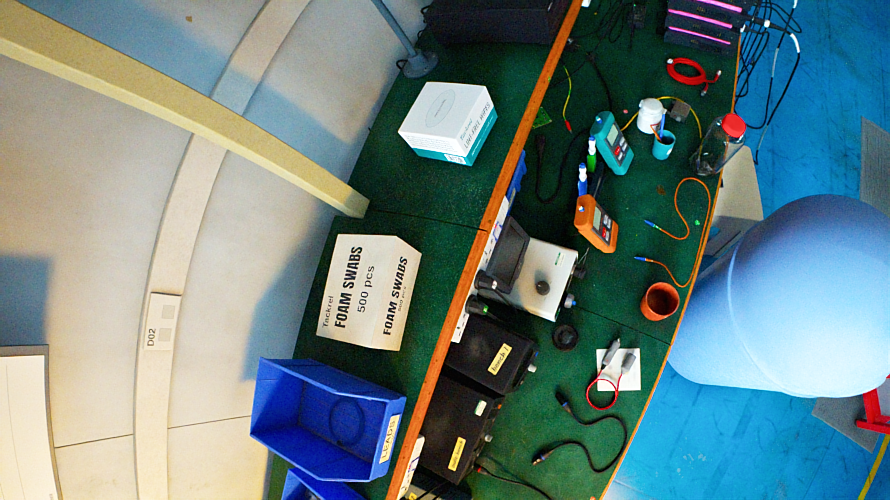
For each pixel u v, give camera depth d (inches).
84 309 10.68
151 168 10.56
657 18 18.72
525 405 34.13
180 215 13.09
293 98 15.11
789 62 27.79
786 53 27.24
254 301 21.33
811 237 13.70
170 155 11.06
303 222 21.85
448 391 31.35
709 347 31.96
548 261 28.39
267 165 13.73
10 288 6.56
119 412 14.56
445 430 31.94
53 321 9.24
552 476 33.98
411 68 18.13
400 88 19.09
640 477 55.34
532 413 33.97
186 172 12.04
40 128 4.58
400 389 21.96
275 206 19.01
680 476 52.61
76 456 12.32
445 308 20.18
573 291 30.94
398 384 21.97
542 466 34.24
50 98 4.19
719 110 21.45
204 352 19.16
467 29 15.02
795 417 43.18
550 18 12.73
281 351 25.90
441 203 19.36
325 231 24.23
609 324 30.14
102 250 10.36
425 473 39.22
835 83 24.19
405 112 19.27
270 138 12.42
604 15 22.78
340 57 15.56
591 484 32.61
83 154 7.03
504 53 16.02
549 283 28.65
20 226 5.93
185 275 15.13
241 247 18.31
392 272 18.05
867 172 27.25
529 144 29.94
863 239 10.61
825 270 13.21
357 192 19.80
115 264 11.37
